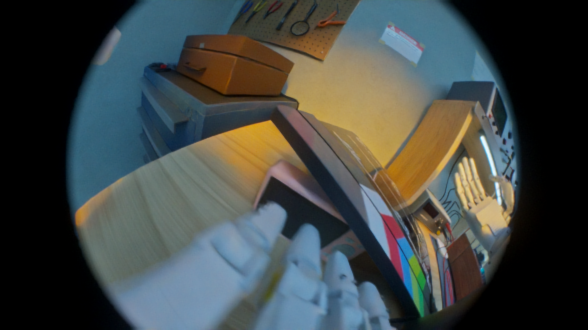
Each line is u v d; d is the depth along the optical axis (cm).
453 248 19.2
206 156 15.0
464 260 11.6
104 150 24.2
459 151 33.1
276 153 22.4
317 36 40.0
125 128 35.6
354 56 40.7
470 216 7.8
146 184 8.2
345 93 48.9
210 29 45.9
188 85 25.1
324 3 30.3
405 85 37.1
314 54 44.3
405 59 32.0
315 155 7.3
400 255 6.2
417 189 26.5
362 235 6.2
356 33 35.2
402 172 37.5
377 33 31.6
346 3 27.2
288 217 10.2
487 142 10.1
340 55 42.6
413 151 36.0
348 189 7.0
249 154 19.1
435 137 26.1
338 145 10.9
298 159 24.1
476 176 9.6
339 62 44.1
